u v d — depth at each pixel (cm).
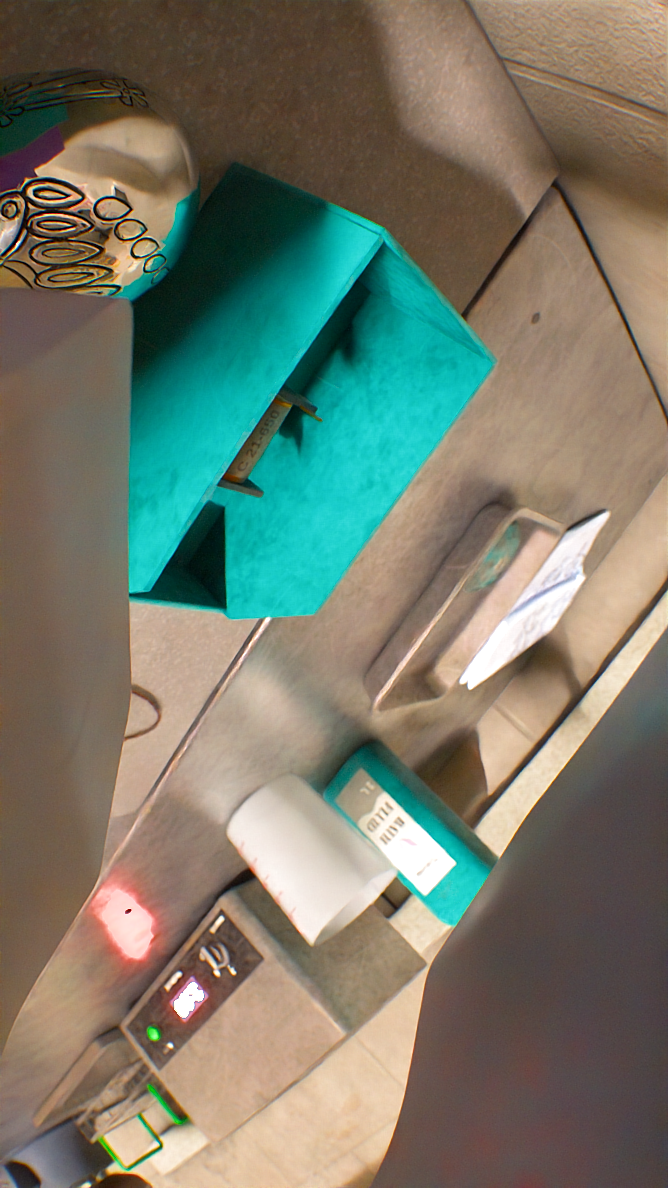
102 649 7.5
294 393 27.6
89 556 6.2
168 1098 135.7
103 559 6.9
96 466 5.9
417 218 30.3
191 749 48.2
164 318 23.0
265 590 32.4
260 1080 67.9
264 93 21.1
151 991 76.2
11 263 13.4
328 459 31.4
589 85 24.5
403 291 25.6
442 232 32.1
